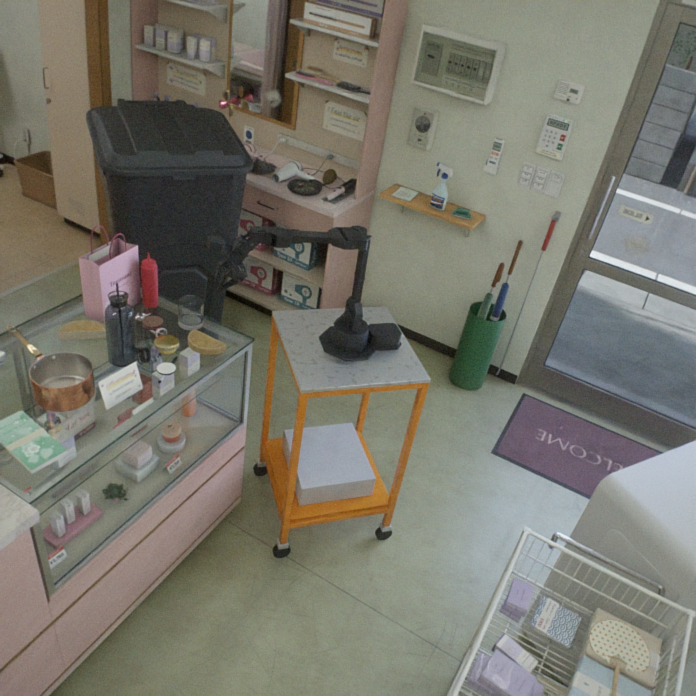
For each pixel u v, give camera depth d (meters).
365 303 4.065
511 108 3.102
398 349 2.354
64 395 1.771
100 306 2.121
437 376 3.745
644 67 2.783
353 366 2.230
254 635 2.335
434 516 2.902
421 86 3.265
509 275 3.386
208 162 2.836
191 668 2.205
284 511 2.442
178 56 3.668
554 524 2.976
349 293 3.946
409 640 2.411
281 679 2.223
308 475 2.554
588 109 2.939
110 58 3.667
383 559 2.678
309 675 2.249
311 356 2.239
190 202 2.916
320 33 3.377
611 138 2.975
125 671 2.159
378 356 2.300
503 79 3.059
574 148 3.046
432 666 2.343
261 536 2.678
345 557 2.657
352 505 2.597
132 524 2.020
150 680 2.149
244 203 3.588
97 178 4.060
